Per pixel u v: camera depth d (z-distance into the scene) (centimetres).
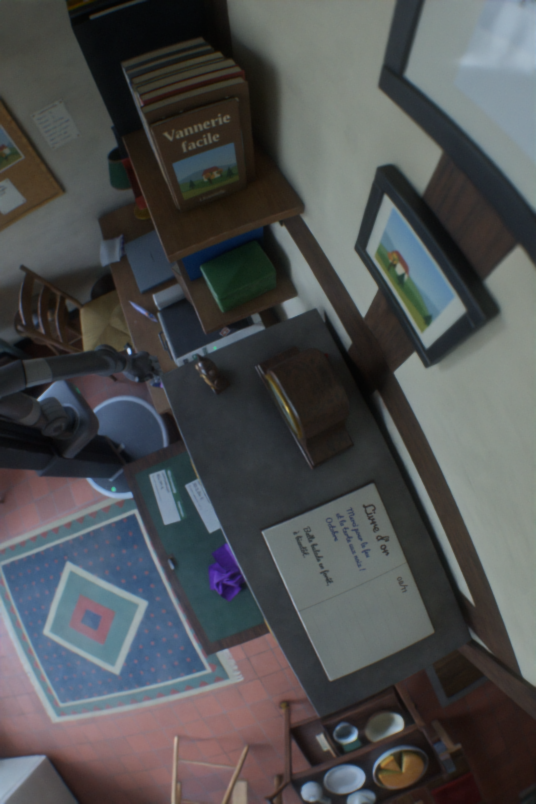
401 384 62.2
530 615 44.0
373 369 72.0
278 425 79.5
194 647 188.4
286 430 79.3
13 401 88.9
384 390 71.2
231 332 130.5
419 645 69.4
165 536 129.4
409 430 67.1
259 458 78.1
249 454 78.2
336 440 74.9
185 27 49.9
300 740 154.0
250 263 93.2
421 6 16.5
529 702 46.8
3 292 170.3
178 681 183.1
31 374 84.1
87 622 189.3
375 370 71.2
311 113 43.8
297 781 114.4
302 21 31.1
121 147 115.4
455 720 176.3
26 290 139.2
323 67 34.3
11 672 177.8
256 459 78.0
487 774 163.7
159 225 64.1
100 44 45.8
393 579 71.5
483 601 60.5
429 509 73.3
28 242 150.9
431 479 65.8
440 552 76.3
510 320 30.2
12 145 99.1
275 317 155.7
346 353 84.3
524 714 174.3
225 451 78.3
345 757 116.5
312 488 76.8
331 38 29.3
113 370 104.8
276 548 72.9
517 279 26.9
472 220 28.5
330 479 77.3
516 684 51.1
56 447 124.8
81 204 149.2
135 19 43.9
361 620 69.6
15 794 118.6
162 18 46.0
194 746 172.8
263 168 67.3
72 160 123.4
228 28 48.7
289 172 63.7
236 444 78.6
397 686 153.7
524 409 33.2
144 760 168.4
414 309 44.0
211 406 80.3
